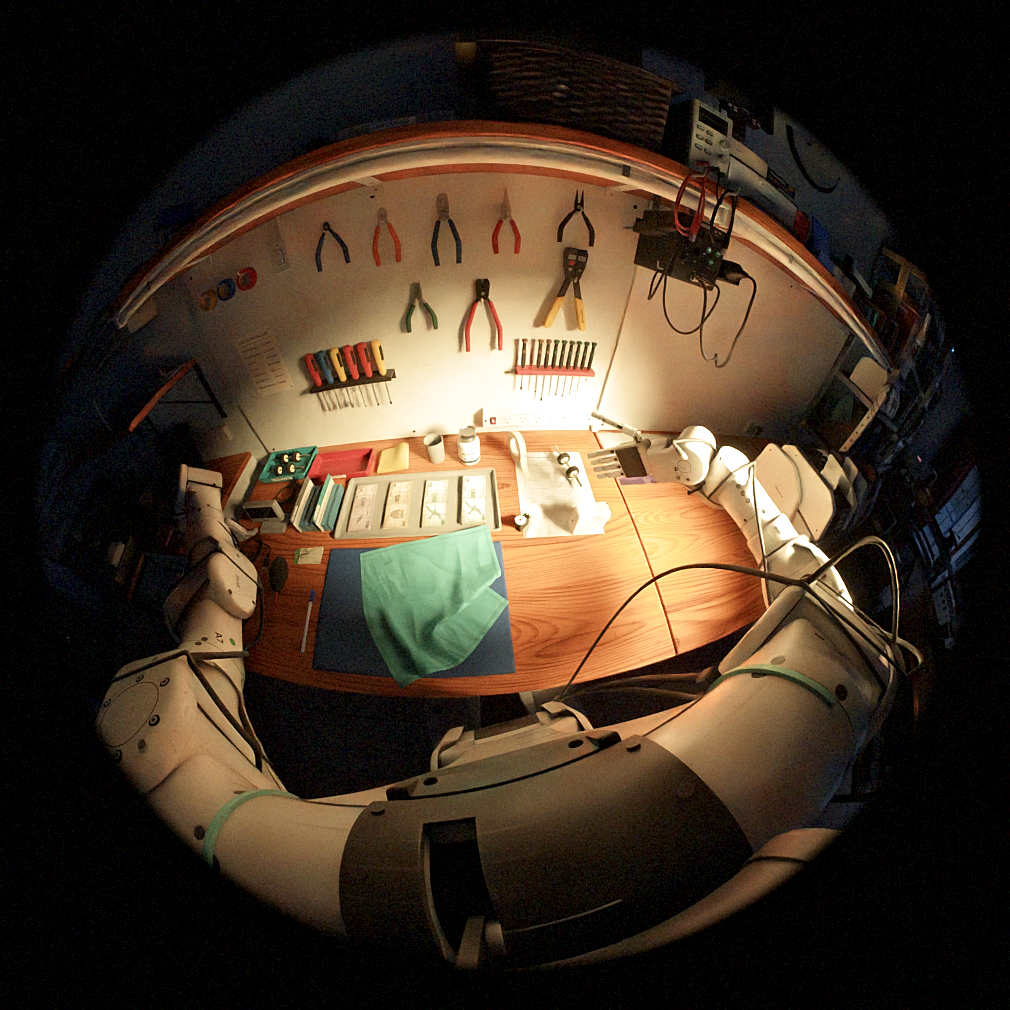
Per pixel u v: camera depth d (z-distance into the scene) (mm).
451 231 415
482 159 182
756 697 64
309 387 654
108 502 513
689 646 492
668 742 67
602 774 60
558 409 822
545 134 144
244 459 766
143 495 544
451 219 384
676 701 977
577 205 372
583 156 181
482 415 837
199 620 160
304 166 118
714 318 584
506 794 62
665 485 785
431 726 669
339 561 592
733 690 77
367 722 898
